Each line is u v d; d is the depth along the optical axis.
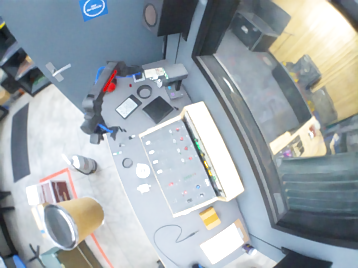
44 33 0.332
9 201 0.937
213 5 0.358
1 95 0.992
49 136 1.412
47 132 1.418
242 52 2.338
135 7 0.549
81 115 1.566
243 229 0.774
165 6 0.367
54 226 0.656
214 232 0.753
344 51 0.781
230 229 0.765
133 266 1.174
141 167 0.711
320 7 0.665
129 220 1.348
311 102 1.797
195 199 0.732
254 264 1.331
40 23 0.263
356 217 0.130
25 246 0.786
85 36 0.549
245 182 0.687
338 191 0.247
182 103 0.946
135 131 0.851
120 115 0.854
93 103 0.464
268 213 0.529
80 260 0.852
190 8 0.427
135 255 1.229
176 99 0.948
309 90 1.899
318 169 0.347
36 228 1.000
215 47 0.636
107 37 0.658
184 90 0.976
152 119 0.870
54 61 0.537
